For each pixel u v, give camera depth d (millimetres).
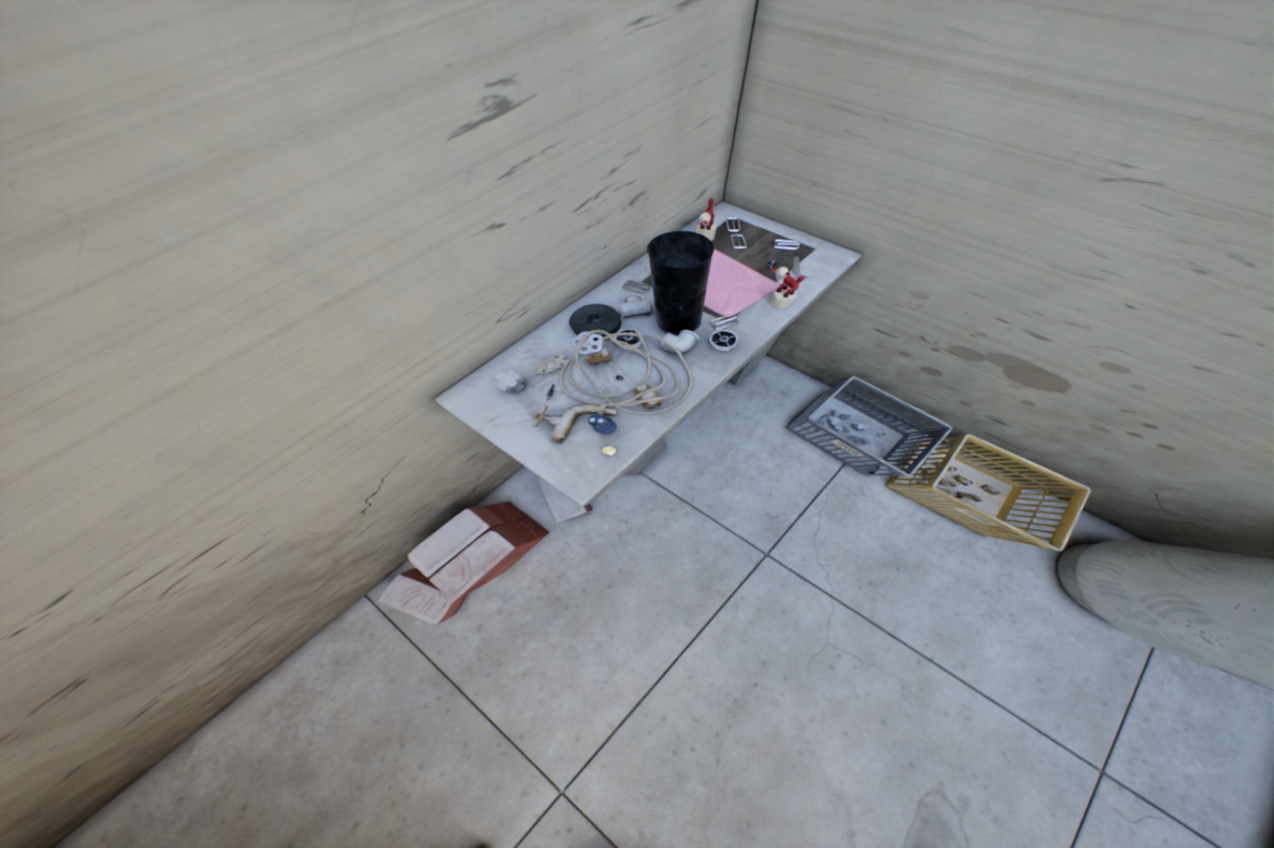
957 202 494
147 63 184
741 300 609
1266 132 311
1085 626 886
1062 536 808
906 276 646
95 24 168
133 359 266
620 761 799
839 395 1146
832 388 1115
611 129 415
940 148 451
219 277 266
